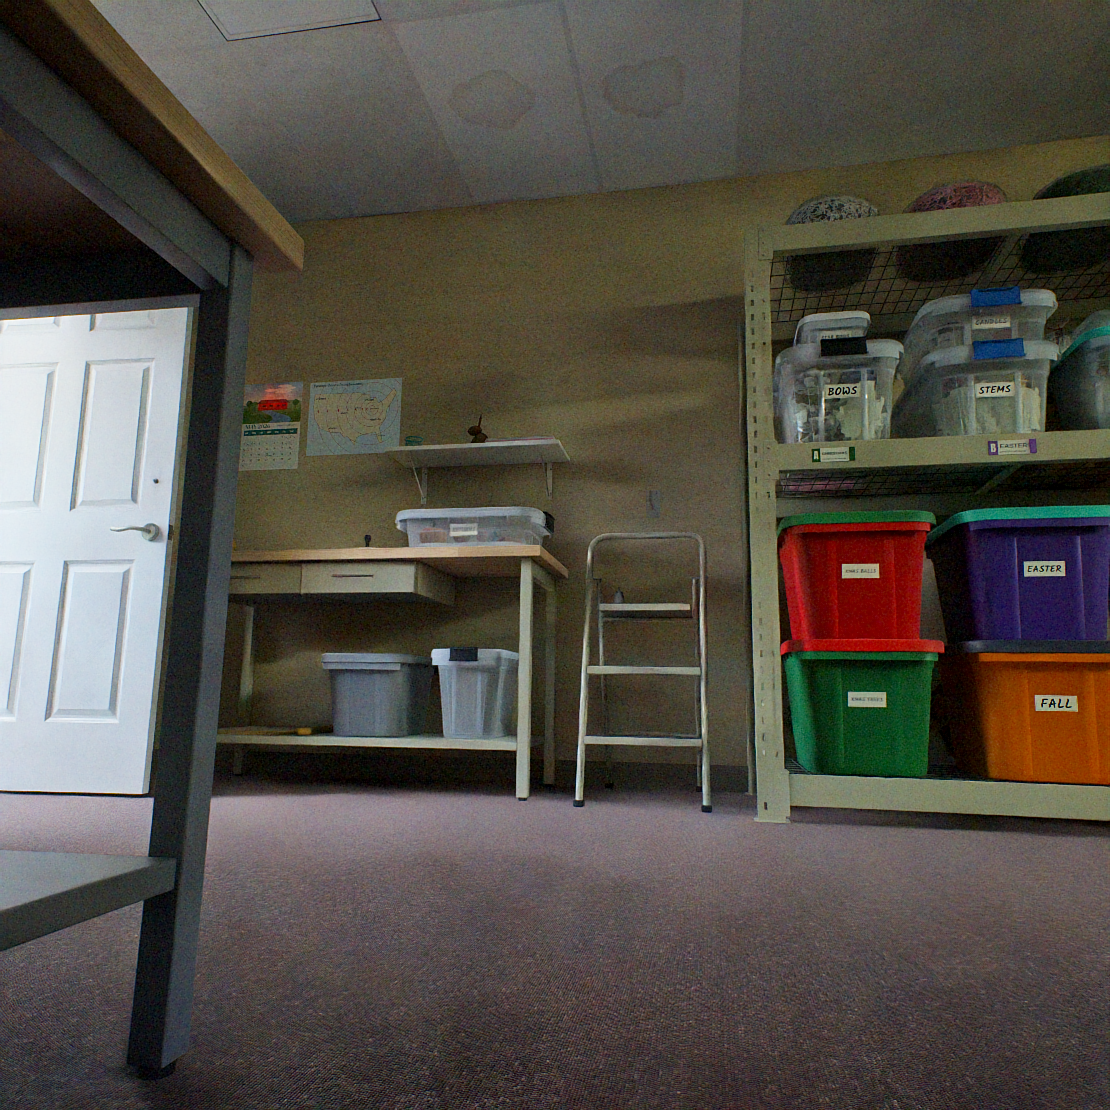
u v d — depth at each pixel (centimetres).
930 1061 86.6
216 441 89.5
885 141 349.0
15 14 63.7
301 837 211.5
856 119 336.1
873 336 344.7
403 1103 75.5
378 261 401.2
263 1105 75.0
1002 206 268.2
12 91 64.9
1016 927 139.0
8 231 93.2
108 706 294.4
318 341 400.2
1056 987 110.3
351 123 342.3
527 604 300.9
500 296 385.6
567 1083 79.7
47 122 68.1
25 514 312.5
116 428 312.7
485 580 356.2
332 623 374.7
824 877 173.8
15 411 320.8
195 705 84.8
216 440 89.5
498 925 133.1
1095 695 244.5
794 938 129.1
